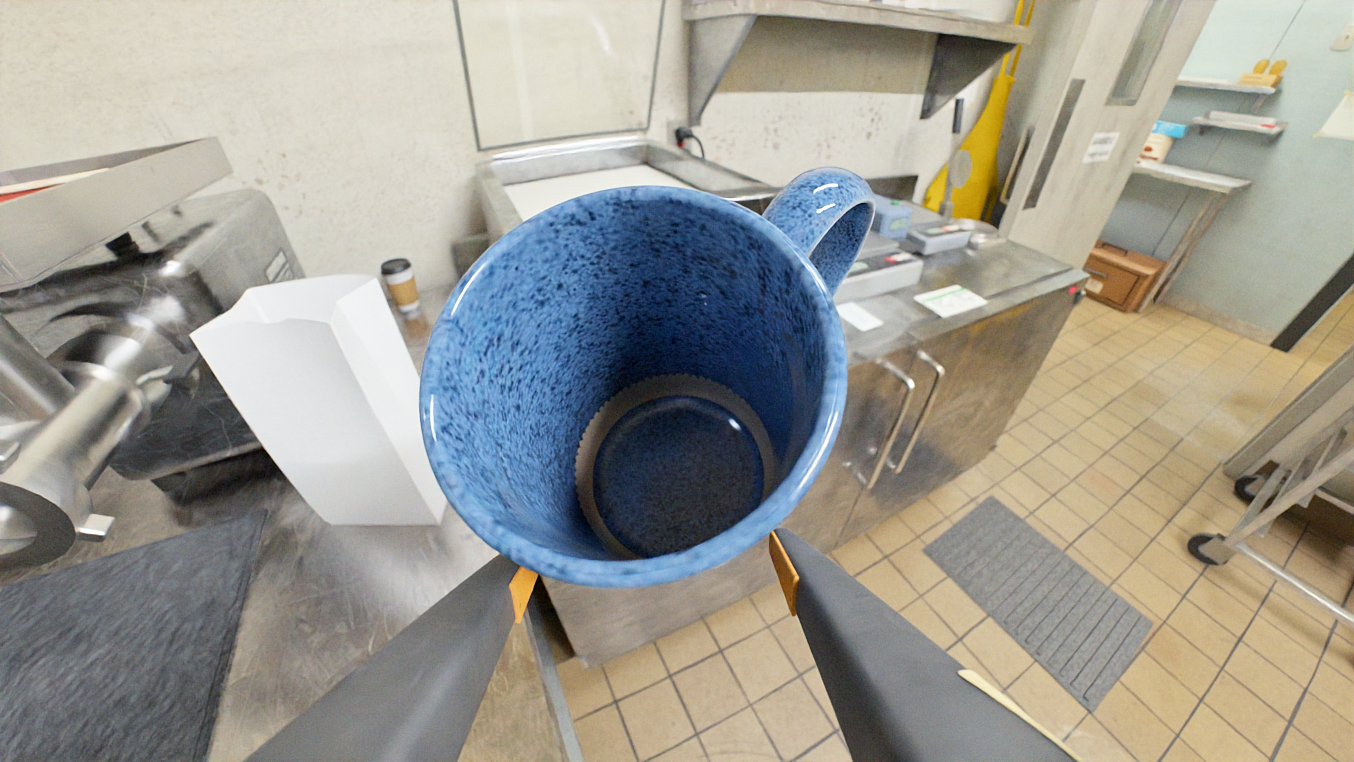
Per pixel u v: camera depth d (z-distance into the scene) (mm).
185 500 518
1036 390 2028
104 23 547
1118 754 894
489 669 84
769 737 997
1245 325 2384
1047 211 1417
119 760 294
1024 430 1814
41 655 352
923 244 1096
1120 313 2641
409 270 879
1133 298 2567
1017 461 1675
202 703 333
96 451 324
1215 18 2140
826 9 773
